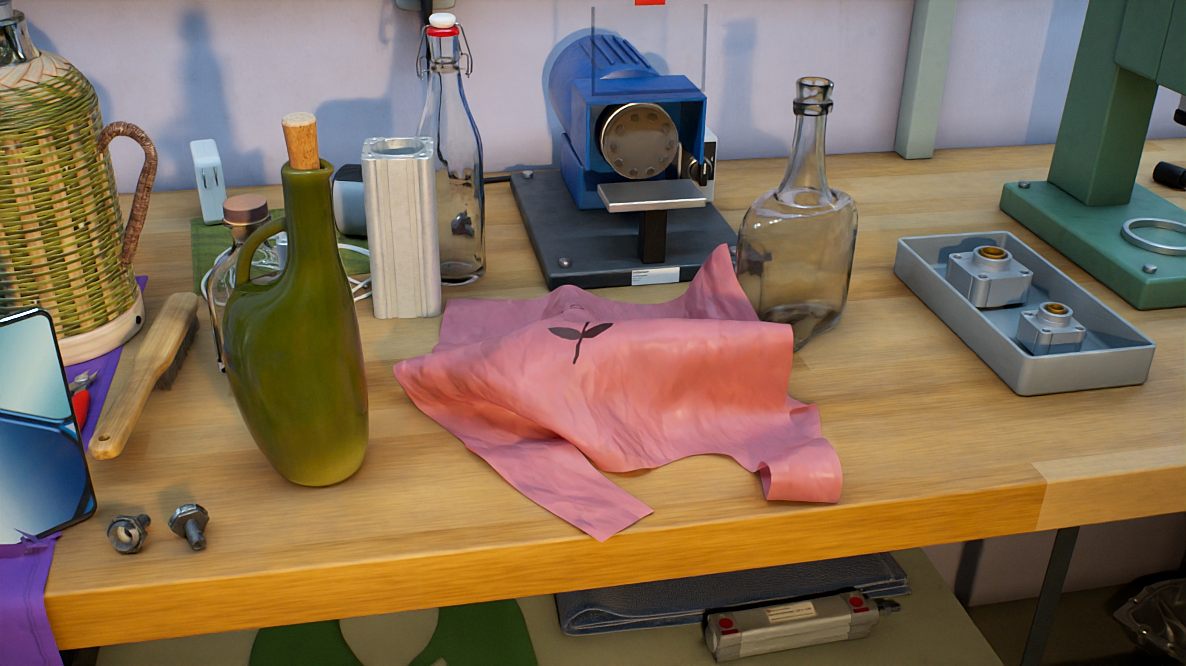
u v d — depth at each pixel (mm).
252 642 1310
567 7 1347
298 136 693
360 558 750
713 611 1361
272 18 1285
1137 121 1214
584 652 1306
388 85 1348
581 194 1244
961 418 918
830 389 956
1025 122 1547
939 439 889
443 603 778
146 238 1219
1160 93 1568
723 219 1239
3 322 688
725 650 1281
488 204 1321
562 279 1110
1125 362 951
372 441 875
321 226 724
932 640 1331
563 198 1288
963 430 901
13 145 874
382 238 1019
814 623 1298
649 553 794
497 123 1398
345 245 1198
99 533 767
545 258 1139
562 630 1320
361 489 819
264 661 1276
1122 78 1185
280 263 851
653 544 790
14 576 722
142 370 894
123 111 1300
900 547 841
